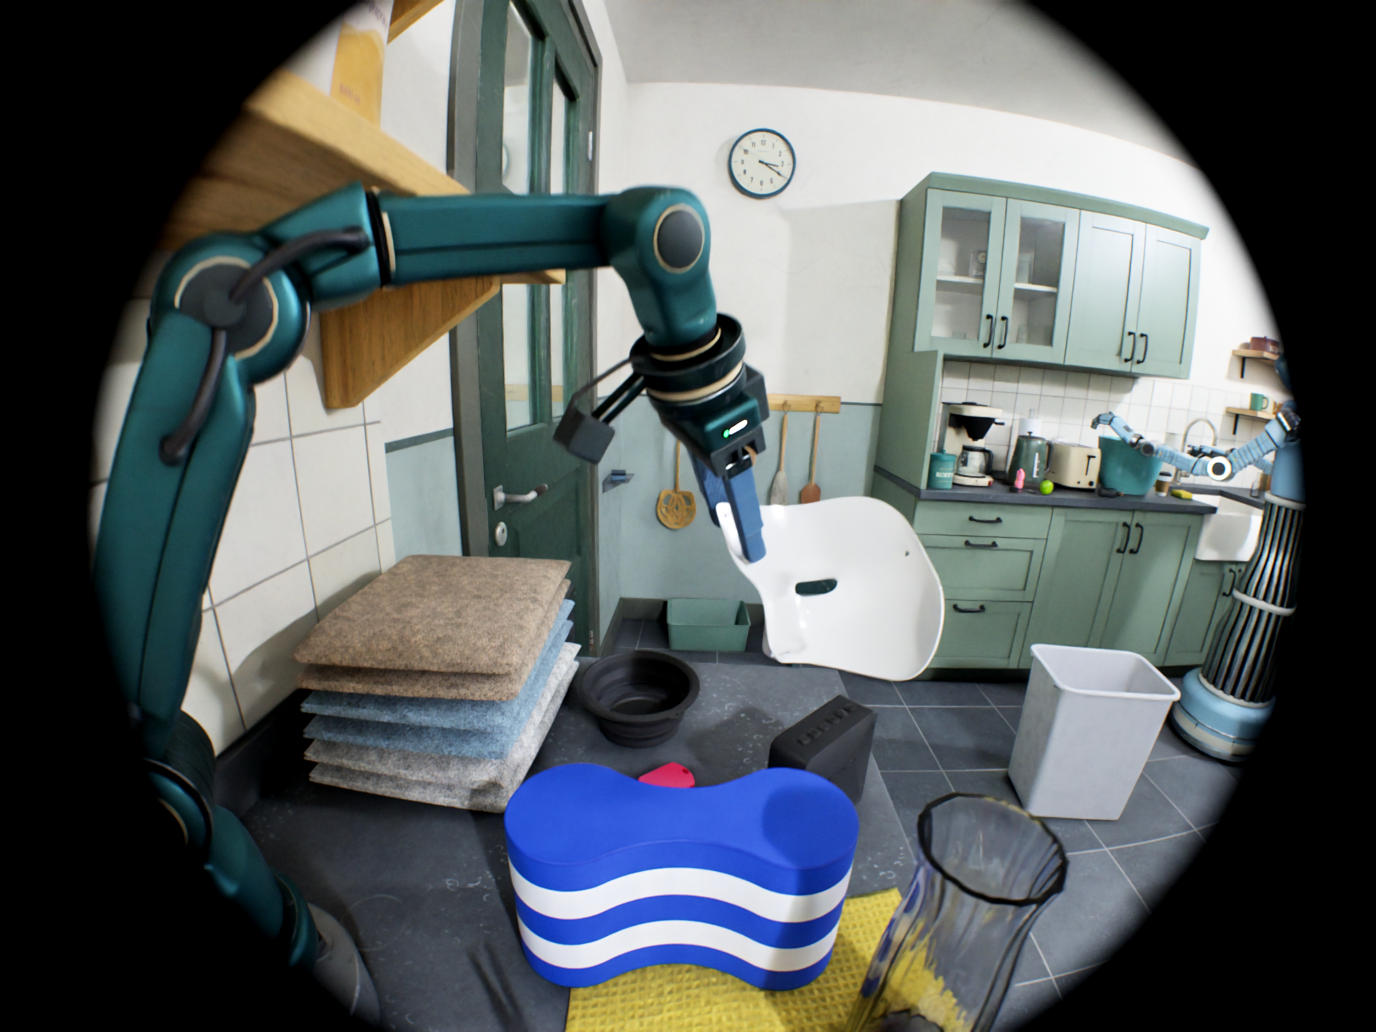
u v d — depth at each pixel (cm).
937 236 208.1
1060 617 224.1
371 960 31.7
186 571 18.0
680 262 25.8
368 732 45.4
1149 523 211.4
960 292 241.0
